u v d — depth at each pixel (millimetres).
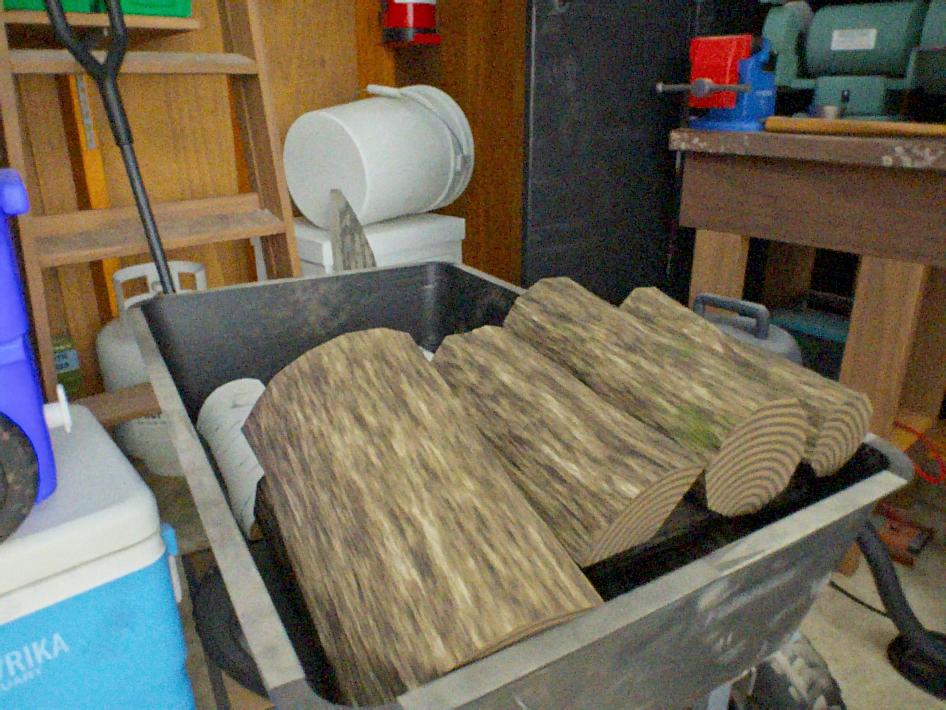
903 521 1349
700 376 562
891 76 1162
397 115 1527
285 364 1196
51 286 1622
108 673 770
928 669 1019
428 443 516
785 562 555
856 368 1128
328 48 1934
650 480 482
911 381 1357
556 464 532
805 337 1356
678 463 500
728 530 645
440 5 2133
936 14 1041
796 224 1147
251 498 840
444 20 2136
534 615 408
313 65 1918
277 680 378
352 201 1479
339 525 481
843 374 1146
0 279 598
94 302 1697
